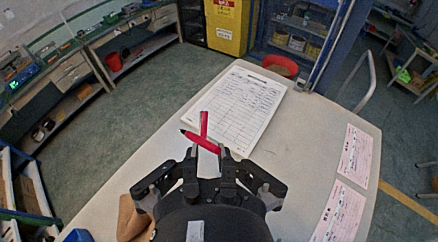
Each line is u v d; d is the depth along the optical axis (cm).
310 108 44.8
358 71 197.5
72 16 136.3
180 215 6.9
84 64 140.8
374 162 32.7
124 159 133.7
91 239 25.4
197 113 44.1
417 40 131.7
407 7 199.1
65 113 153.7
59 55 121.8
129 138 146.7
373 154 34.1
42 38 119.7
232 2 148.8
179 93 178.3
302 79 44.7
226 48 205.0
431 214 72.0
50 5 108.6
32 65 100.3
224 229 5.9
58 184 117.1
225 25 177.9
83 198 110.9
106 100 181.3
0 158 82.0
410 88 150.2
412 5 187.5
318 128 40.6
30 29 103.6
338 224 25.8
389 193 95.1
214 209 7.0
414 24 188.7
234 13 158.2
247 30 183.8
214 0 159.0
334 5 103.0
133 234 23.5
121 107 171.9
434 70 201.5
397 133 129.2
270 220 28.6
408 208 82.7
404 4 200.5
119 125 156.7
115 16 152.0
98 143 144.5
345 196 29.0
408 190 91.7
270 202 11.2
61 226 92.8
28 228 72.2
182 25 220.9
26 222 63.6
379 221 84.2
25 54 94.0
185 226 6.2
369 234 80.6
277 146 38.4
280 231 27.0
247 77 52.0
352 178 31.2
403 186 95.2
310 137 39.1
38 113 151.2
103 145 142.9
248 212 7.3
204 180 13.0
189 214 6.8
